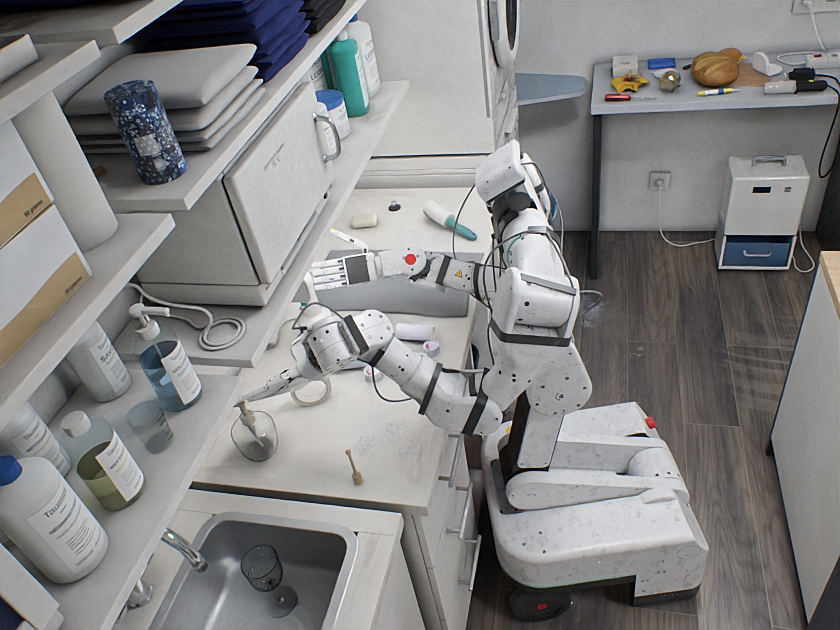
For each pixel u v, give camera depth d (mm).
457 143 2362
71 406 1246
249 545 1545
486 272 1787
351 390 1737
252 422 1550
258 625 1465
